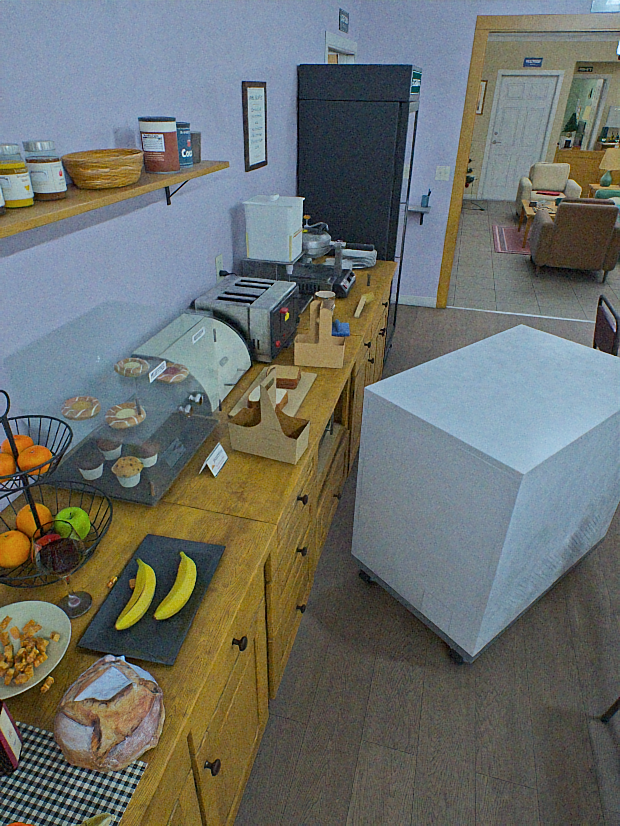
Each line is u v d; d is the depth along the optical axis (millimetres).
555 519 1818
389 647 2050
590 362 2069
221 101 2160
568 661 2011
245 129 2402
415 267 5108
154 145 1512
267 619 1543
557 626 2142
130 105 1593
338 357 2011
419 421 1712
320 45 3356
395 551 2031
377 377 3431
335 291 2674
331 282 2674
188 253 2081
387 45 4305
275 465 1506
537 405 1781
